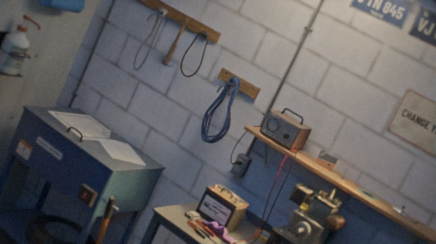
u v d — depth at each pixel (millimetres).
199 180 4080
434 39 3451
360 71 3635
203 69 4084
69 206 4542
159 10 4126
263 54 3903
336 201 3449
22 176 4695
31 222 4144
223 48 4025
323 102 3729
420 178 3472
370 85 3607
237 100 3974
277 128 3646
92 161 3809
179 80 4161
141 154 4183
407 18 3521
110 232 4379
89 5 4412
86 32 4507
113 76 4394
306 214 3500
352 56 3657
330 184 3699
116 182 3817
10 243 4374
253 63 3931
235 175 3920
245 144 3944
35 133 4013
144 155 4190
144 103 4276
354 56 3652
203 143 4073
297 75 3803
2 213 4308
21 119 4069
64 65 4499
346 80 3670
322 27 3740
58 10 4217
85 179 3829
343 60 3680
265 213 3875
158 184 4215
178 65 4167
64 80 4569
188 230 3418
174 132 4169
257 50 3921
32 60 4248
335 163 3600
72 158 3876
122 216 4337
